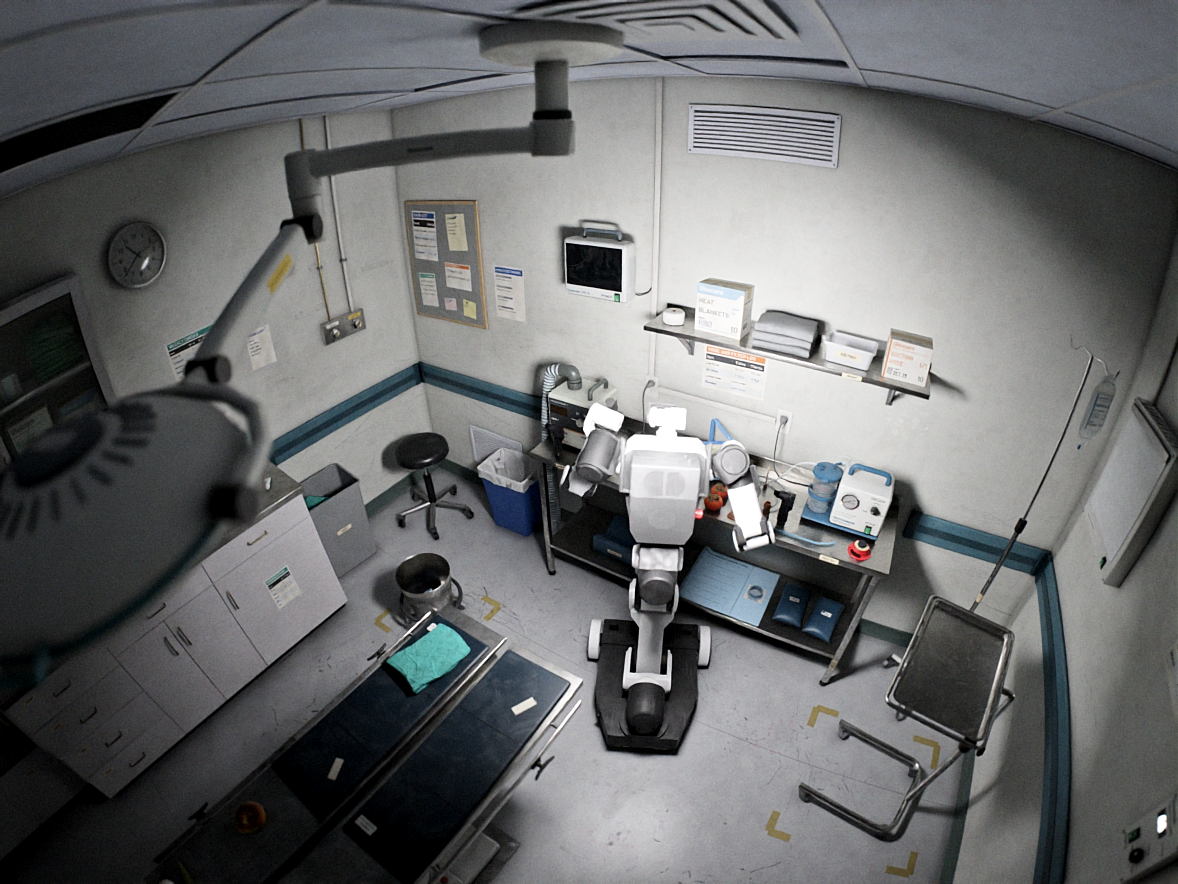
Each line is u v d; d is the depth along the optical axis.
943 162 1.462
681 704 2.065
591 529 2.946
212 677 1.840
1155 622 0.861
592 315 2.552
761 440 2.373
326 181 2.423
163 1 0.338
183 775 1.579
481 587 2.865
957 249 1.572
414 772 1.165
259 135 1.982
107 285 1.549
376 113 2.529
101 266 1.498
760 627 2.326
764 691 2.267
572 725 2.138
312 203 1.067
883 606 2.395
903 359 1.701
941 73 0.973
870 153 1.589
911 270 1.702
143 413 0.508
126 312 1.668
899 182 1.582
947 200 1.516
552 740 1.323
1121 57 0.395
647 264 2.274
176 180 1.695
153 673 1.550
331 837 0.969
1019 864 0.916
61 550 0.309
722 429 2.273
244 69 0.827
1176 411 1.005
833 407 2.115
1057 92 0.753
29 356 1.123
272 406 2.528
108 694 1.334
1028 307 1.503
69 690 1.162
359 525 2.885
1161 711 0.679
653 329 2.136
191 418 0.531
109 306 1.584
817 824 1.651
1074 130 1.130
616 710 2.045
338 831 0.989
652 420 1.658
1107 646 1.073
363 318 2.907
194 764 1.648
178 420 0.513
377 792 1.096
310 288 2.556
